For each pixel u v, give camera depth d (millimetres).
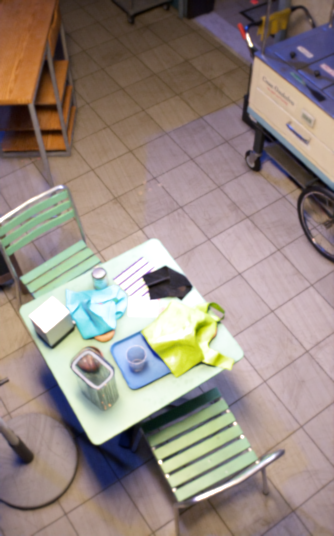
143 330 2246
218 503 2646
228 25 4735
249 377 2999
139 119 4084
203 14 4829
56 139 3896
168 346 2198
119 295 2393
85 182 3759
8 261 2743
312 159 3100
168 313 2277
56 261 2907
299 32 3716
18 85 2825
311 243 3436
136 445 2667
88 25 4762
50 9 3212
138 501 2656
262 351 3080
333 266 3374
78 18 4825
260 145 3551
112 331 2306
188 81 4316
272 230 3524
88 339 2315
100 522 2603
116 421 2126
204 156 3874
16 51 2988
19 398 2947
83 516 2618
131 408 2153
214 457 2353
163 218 3585
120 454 2784
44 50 3027
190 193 3694
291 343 3103
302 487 2677
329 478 2697
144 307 2392
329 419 2862
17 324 3188
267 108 3212
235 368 3029
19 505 2598
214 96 4216
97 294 2404
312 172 3413
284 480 2698
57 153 3875
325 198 3352
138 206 3640
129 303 2404
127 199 3673
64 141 3769
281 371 3014
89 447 2804
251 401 2926
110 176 3784
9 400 2941
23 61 2936
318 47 3071
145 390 2193
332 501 2634
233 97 4209
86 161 3863
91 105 4177
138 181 3756
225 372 3017
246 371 3018
